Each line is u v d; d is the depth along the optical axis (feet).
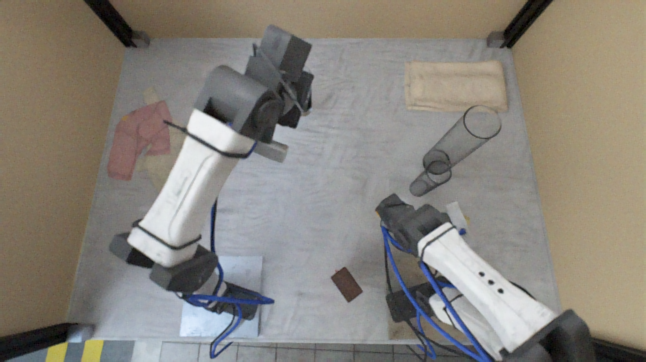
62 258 2.441
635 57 1.893
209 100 1.073
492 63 2.989
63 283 2.452
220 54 3.166
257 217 2.691
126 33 3.018
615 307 2.009
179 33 3.161
